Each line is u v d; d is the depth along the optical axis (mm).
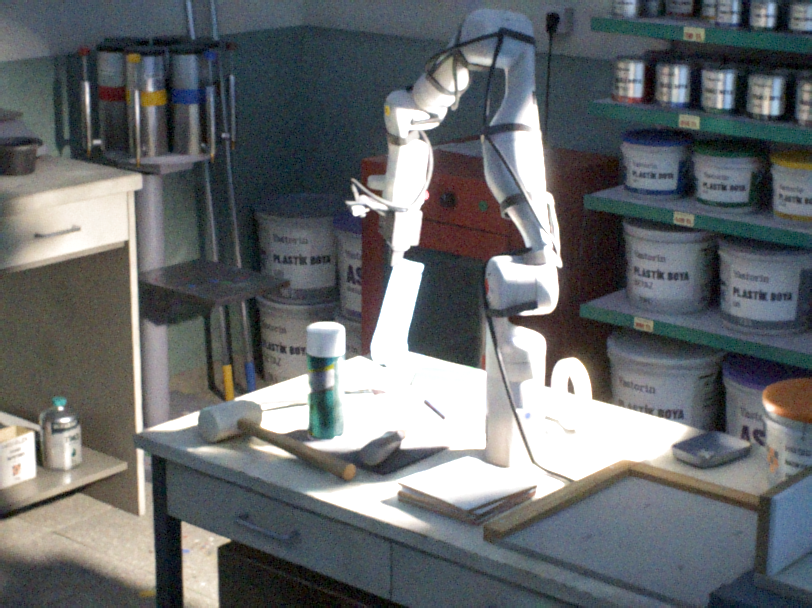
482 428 2874
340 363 2780
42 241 4000
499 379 2688
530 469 2710
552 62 4826
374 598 2737
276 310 5291
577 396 2837
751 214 4188
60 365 4495
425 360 3232
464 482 2580
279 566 2850
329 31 5352
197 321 5309
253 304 5487
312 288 5260
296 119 5480
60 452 4317
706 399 4381
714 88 4103
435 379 3097
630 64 4241
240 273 4733
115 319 4306
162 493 2863
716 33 4036
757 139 4417
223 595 2955
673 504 2546
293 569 2839
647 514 2509
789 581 2023
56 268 4420
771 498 2009
